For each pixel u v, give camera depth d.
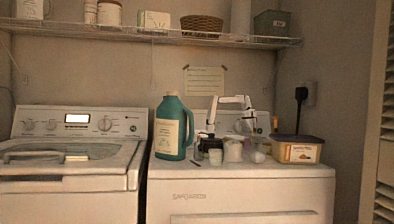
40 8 1.262
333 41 1.097
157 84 1.544
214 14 1.561
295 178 0.884
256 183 0.866
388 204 0.673
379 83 0.702
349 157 0.986
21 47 1.427
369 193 0.725
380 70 0.700
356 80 0.961
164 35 1.368
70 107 1.326
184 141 0.948
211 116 1.183
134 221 0.818
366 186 0.736
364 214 0.741
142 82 1.531
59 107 1.318
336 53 1.076
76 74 1.477
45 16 1.297
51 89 1.465
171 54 1.543
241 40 1.383
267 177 0.872
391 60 0.686
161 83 1.547
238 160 0.948
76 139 1.261
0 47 1.320
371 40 0.897
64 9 1.443
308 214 0.866
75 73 1.476
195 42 1.500
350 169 0.979
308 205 0.899
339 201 1.034
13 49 1.423
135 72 1.522
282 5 1.578
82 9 1.456
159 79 1.544
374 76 0.719
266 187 0.872
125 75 1.515
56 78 1.464
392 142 0.661
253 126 1.337
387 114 0.679
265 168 0.881
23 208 0.769
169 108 0.923
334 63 1.087
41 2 1.265
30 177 1.172
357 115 0.952
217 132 1.400
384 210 0.691
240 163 0.936
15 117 1.275
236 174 0.854
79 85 1.484
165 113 0.931
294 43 1.422
